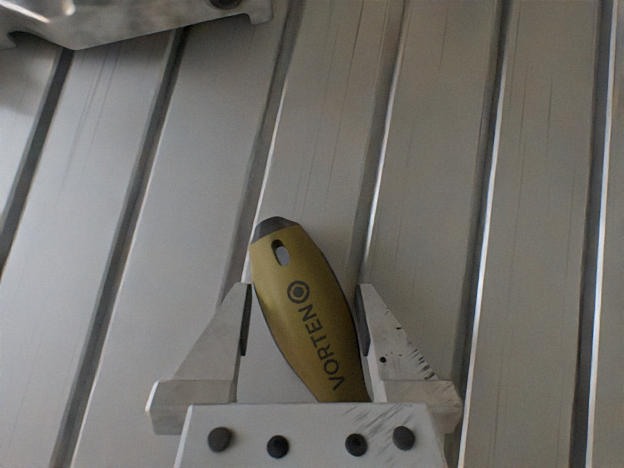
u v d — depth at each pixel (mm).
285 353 173
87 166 216
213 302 203
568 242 211
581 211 214
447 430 139
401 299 205
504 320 203
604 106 229
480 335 202
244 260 219
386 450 107
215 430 108
